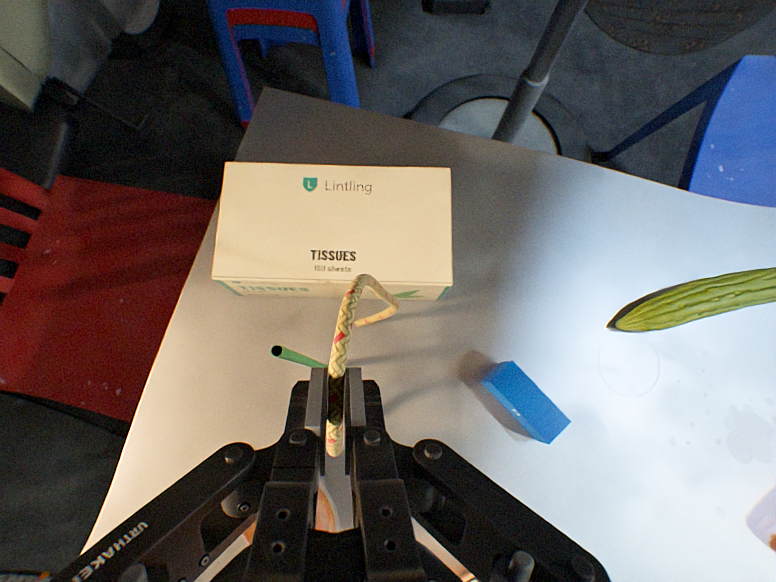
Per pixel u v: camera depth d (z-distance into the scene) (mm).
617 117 1274
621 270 412
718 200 430
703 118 818
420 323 401
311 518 110
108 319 704
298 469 119
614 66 1321
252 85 1310
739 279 372
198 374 391
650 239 420
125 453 374
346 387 156
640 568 348
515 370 361
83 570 90
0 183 692
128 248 735
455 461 124
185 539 103
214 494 109
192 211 747
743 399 381
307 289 370
